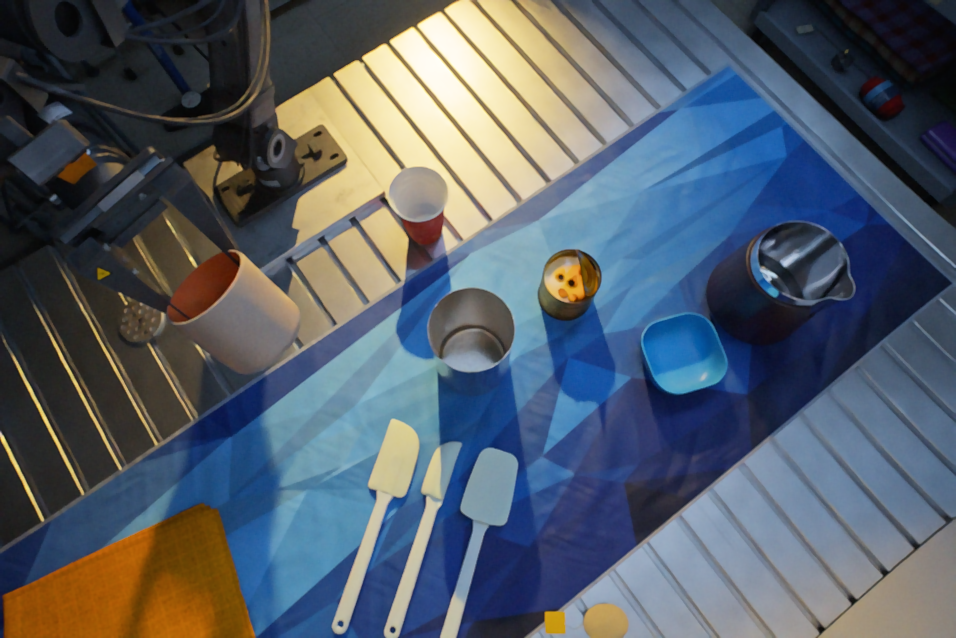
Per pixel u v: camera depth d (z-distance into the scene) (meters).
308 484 0.784
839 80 1.817
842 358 0.827
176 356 0.837
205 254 0.882
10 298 0.865
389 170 0.921
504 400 0.814
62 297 0.865
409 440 0.791
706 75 0.968
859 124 1.790
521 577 0.748
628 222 0.891
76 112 0.483
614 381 0.820
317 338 0.842
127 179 0.468
